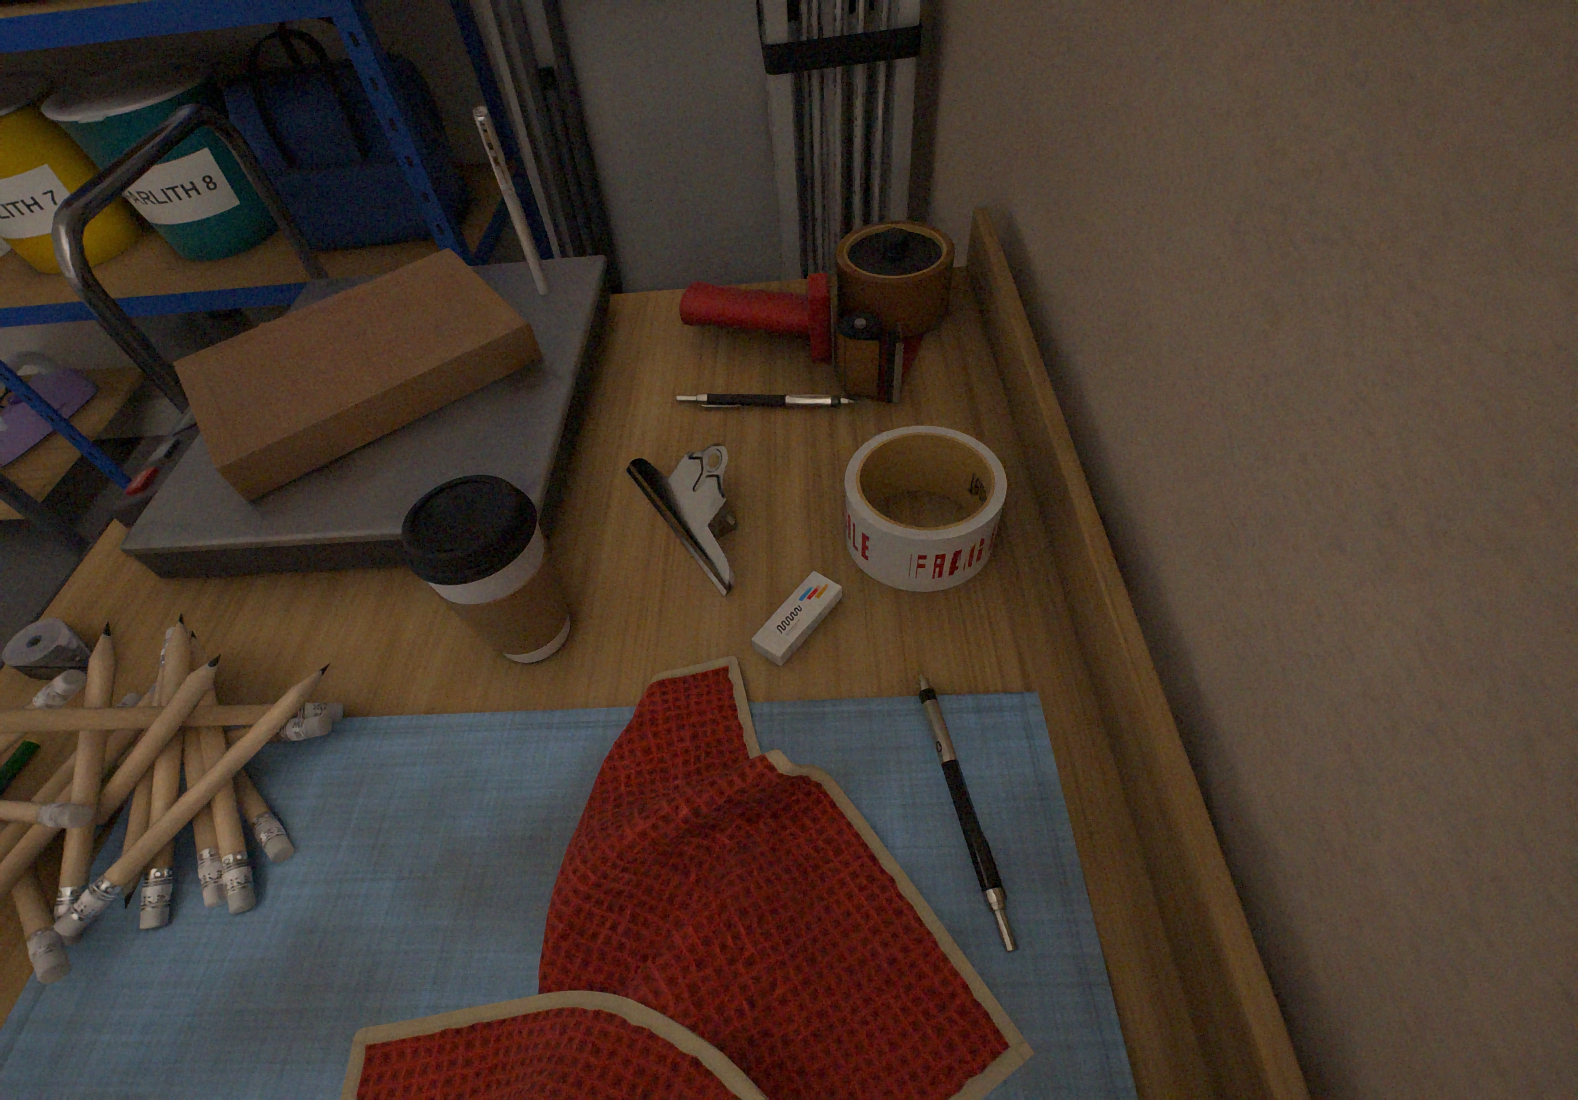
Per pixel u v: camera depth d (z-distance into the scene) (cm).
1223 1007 26.5
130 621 47.2
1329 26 23.2
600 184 136.0
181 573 47.8
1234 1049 25.9
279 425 46.1
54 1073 31.3
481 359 50.2
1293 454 25.9
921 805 34.9
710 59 122.3
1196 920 28.2
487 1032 30.4
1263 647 28.3
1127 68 37.5
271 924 34.3
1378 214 21.6
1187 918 28.9
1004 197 61.8
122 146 113.1
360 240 125.9
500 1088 28.6
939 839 33.9
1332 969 25.2
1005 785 35.2
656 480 49.0
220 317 149.6
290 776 38.9
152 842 33.9
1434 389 19.9
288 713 36.7
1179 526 34.4
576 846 33.0
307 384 48.6
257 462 45.2
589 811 34.8
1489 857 18.9
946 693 38.8
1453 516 19.5
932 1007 29.7
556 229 140.3
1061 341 49.4
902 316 56.0
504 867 34.9
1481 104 18.1
